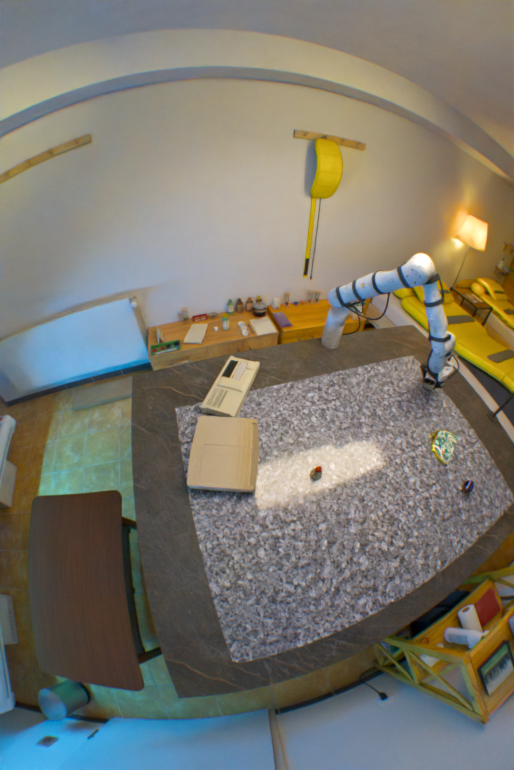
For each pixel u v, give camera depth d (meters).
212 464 0.802
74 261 1.348
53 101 0.410
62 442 1.753
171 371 1.154
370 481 0.806
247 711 0.652
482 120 0.603
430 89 0.557
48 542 0.881
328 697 0.662
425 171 1.341
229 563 0.648
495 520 0.643
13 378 1.684
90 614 0.698
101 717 0.469
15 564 1.056
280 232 1.663
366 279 0.849
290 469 0.846
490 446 0.861
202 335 1.842
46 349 1.644
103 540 0.935
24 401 2.019
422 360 1.221
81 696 0.511
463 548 0.606
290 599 0.577
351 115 0.971
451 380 1.127
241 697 0.723
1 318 1.358
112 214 1.221
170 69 0.493
